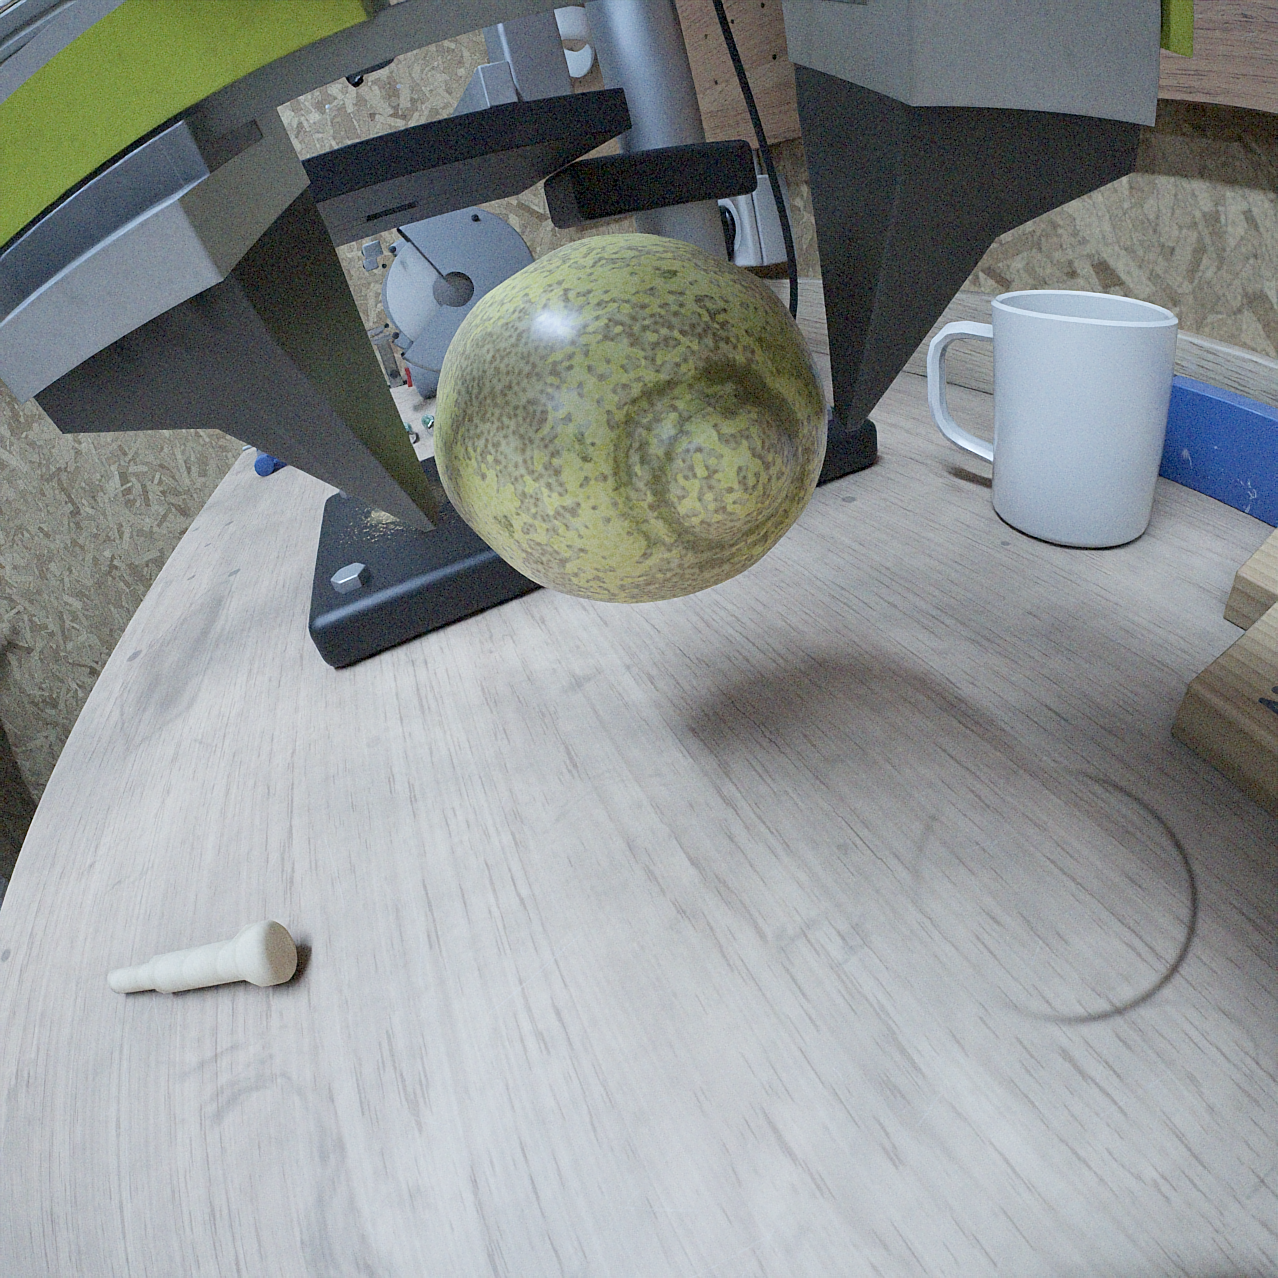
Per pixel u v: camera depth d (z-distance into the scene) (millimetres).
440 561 276
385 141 179
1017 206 64
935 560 248
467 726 224
